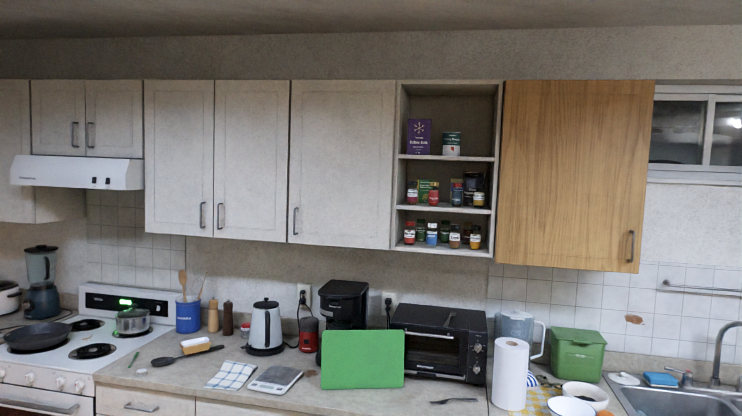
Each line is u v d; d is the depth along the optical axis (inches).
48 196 91.01
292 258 91.81
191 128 79.75
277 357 81.16
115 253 99.44
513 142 69.38
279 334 83.46
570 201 68.38
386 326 88.93
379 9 72.69
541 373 78.66
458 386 72.91
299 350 84.51
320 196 75.96
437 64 83.39
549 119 68.12
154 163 81.66
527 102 68.57
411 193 75.50
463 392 71.03
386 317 88.80
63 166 80.91
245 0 70.83
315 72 88.06
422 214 85.50
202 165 79.79
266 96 76.57
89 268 101.06
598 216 67.75
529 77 80.41
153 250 97.50
